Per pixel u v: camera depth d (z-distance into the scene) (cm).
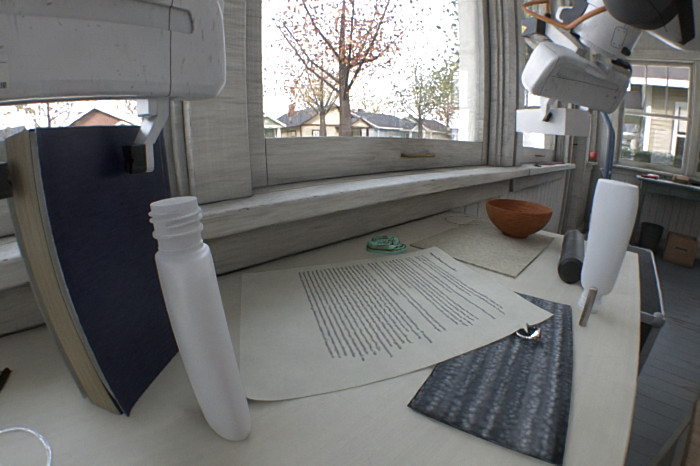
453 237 48.8
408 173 58.9
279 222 32.7
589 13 24.4
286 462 13.5
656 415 71.2
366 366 21.1
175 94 15.6
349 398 18.2
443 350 22.1
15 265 16.4
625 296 27.3
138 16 12.0
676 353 97.3
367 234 52.1
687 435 19.7
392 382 19.5
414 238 49.6
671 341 106.0
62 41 9.3
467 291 31.4
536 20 38.2
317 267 38.7
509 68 76.1
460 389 17.9
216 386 12.9
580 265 30.0
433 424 15.8
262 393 18.2
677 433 23.3
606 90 34.7
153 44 13.2
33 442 11.2
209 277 12.3
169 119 31.7
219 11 15.8
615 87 34.2
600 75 31.3
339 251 44.3
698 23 15.0
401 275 36.0
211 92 17.5
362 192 39.8
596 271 23.7
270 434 15.3
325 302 30.2
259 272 37.3
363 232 50.2
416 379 19.6
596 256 23.7
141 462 12.2
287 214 33.1
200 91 16.8
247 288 33.0
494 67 77.2
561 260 32.2
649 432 66.1
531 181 108.2
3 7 6.6
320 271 37.5
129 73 12.7
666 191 190.3
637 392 84.1
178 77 15.2
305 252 44.1
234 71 30.3
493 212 47.2
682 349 98.4
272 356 22.1
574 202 238.5
